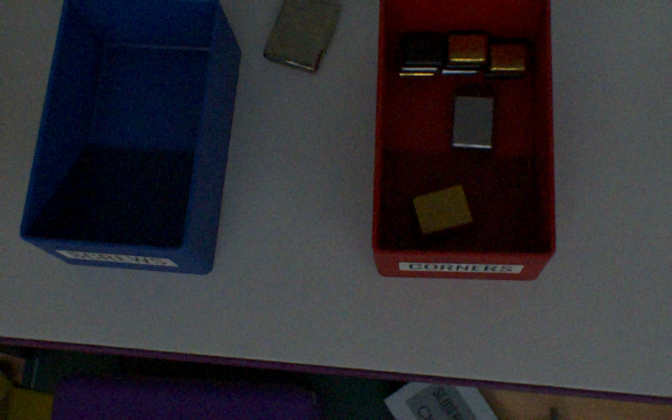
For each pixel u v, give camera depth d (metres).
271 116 0.582
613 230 0.540
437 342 0.533
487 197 0.549
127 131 0.585
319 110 0.580
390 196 0.556
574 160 0.554
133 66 0.598
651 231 0.538
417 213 0.539
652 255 0.534
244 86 0.590
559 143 0.558
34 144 0.594
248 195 0.570
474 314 0.535
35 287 0.568
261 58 0.594
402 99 0.572
